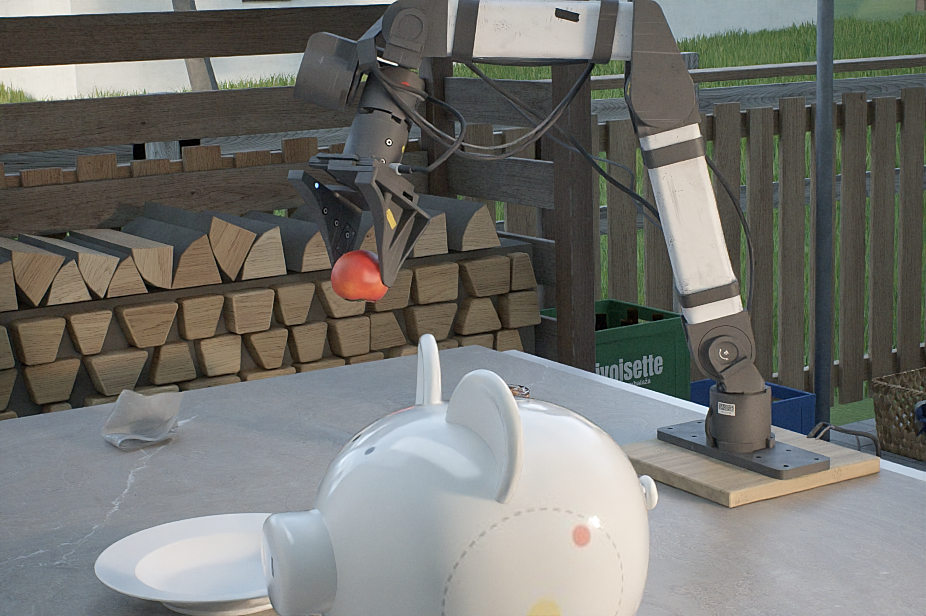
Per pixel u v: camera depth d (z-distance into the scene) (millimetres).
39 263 2903
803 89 7064
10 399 2949
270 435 1896
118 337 3046
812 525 1523
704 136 4386
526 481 1048
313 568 1062
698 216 1643
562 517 1046
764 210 4541
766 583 1380
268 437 1888
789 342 4661
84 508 1643
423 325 3358
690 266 1652
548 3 1612
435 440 1068
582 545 1050
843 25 28722
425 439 1070
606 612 1070
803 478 1624
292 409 2013
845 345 4787
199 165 3602
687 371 3967
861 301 4799
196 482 1720
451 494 1037
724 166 4439
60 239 3452
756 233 4536
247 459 1800
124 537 1550
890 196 4807
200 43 3512
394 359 2271
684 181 1636
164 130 3494
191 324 3084
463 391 1070
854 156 4704
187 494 1679
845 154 4684
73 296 2946
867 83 7270
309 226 3244
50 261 2914
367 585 1048
